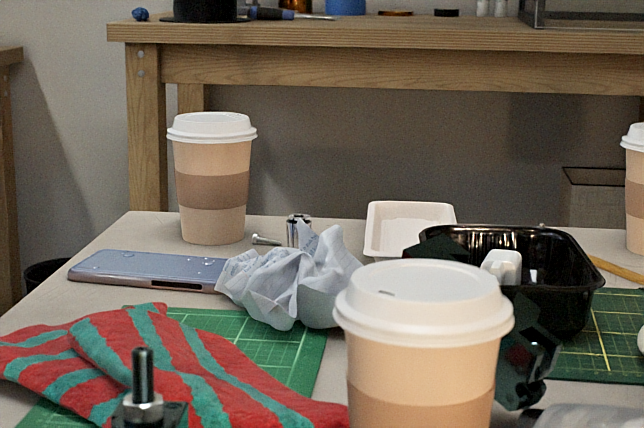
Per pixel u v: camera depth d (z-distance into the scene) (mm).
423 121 2698
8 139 2742
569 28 2167
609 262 998
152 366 508
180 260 962
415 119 2699
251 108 2738
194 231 1052
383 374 506
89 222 2861
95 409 641
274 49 2157
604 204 2279
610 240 1091
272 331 806
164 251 1029
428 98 2682
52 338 752
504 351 613
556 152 2681
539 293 774
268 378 702
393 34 2071
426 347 488
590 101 2641
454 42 2062
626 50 2030
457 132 2695
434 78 2137
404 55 2132
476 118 2682
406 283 525
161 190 2242
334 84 2162
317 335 799
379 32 2073
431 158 2719
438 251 666
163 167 2252
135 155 2218
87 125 2796
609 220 2286
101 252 984
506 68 2117
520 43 2049
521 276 940
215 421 606
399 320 495
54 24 2739
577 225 2296
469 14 2621
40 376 671
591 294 784
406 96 2687
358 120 2715
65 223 2869
